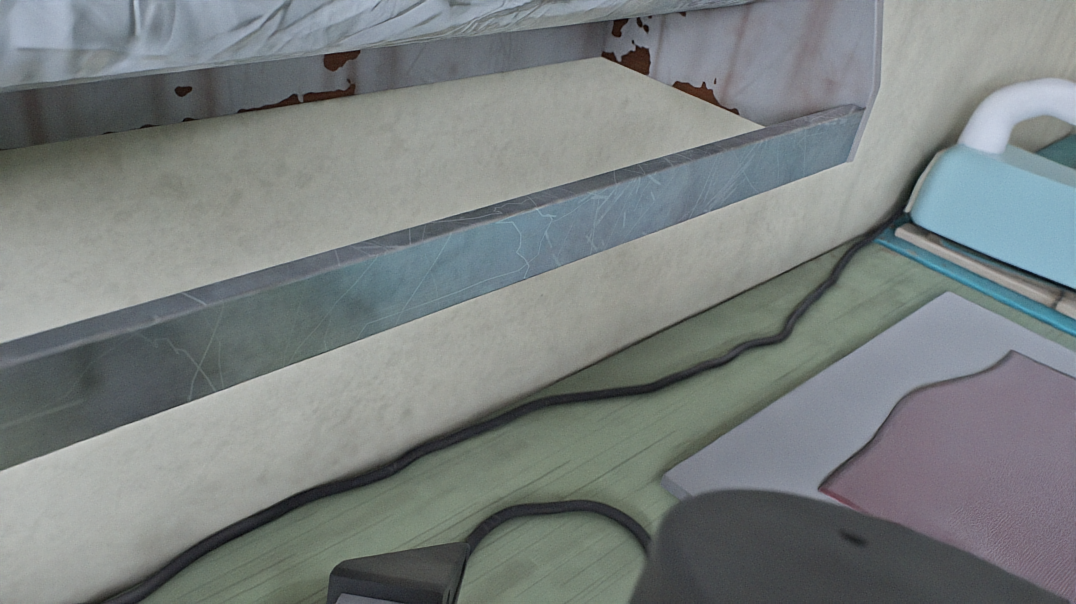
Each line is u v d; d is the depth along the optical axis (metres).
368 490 0.443
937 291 0.713
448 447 0.477
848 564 0.080
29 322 0.292
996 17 0.764
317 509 0.427
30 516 0.329
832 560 0.079
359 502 0.435
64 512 0.339
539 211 0.226
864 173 0.728
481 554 0.419
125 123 0.276
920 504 0.479
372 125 0.351
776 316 0.643
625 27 0.403
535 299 0.488
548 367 0.533
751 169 0.294
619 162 0.480
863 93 0.333
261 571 0.393
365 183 0.363
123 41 0.167
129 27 0.165
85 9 0.156
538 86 0.407
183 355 0.171
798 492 0.475
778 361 0.594
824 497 0.474
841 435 0.522
